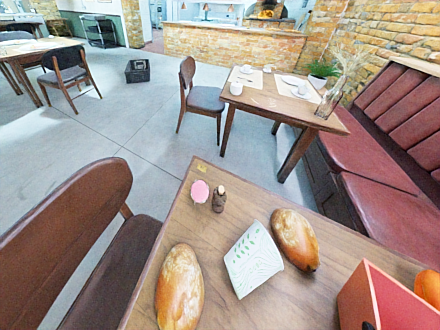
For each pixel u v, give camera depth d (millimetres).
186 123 1597
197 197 392
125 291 415
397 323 227
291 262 309
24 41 1863
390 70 1066
